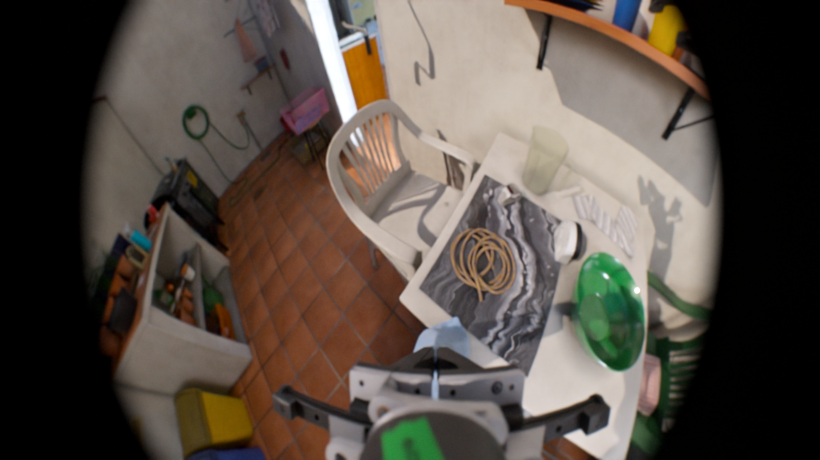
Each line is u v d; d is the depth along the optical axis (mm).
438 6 569
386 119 2288
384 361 939
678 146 190
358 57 1712
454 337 250
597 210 424
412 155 1312
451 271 440
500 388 62
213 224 1636
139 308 340
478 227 489
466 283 418
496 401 61
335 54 1386
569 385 242
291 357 989
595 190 468
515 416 52
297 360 977
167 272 890
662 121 215
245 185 2209
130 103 743
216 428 488
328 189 1771
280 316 1151
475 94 716
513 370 66
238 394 834
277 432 721
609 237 374
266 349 1022
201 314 764
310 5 1032
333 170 714
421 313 403
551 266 387
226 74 1723
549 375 269
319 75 1521
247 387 869
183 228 980
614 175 424
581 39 317
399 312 1080
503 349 323
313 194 1776
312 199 1740
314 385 890
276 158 2373
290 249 1463
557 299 345
